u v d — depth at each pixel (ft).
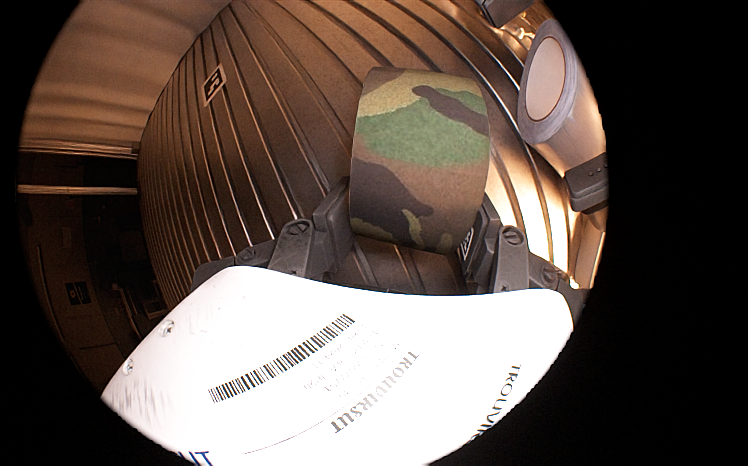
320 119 0.612
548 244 0.240
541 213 0.260
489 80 0.343
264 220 0.711
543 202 0.264
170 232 1.162
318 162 0.618
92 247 5.833
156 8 0.647
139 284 8.021
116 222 8.131
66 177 4.842
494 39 0.292
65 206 4.423
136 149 1.755
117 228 8.048
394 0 0.463
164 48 1.090
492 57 0.325
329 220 0.242
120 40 0.650
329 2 0.596
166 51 1.138
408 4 0.439
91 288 4.455
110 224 7.854
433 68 0.460
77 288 3.352
